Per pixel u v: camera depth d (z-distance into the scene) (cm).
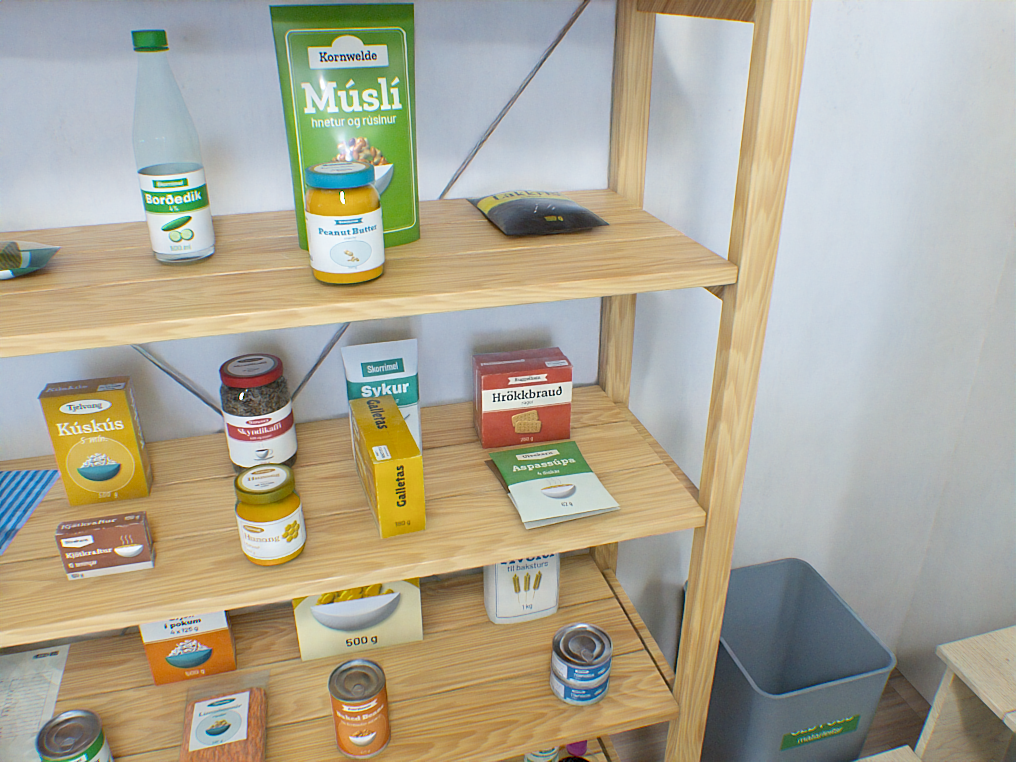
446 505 103.8
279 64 84.8
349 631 125.0
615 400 133.3
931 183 137.6
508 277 84.6
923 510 172.8
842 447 158.2
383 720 109.2
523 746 111.7
